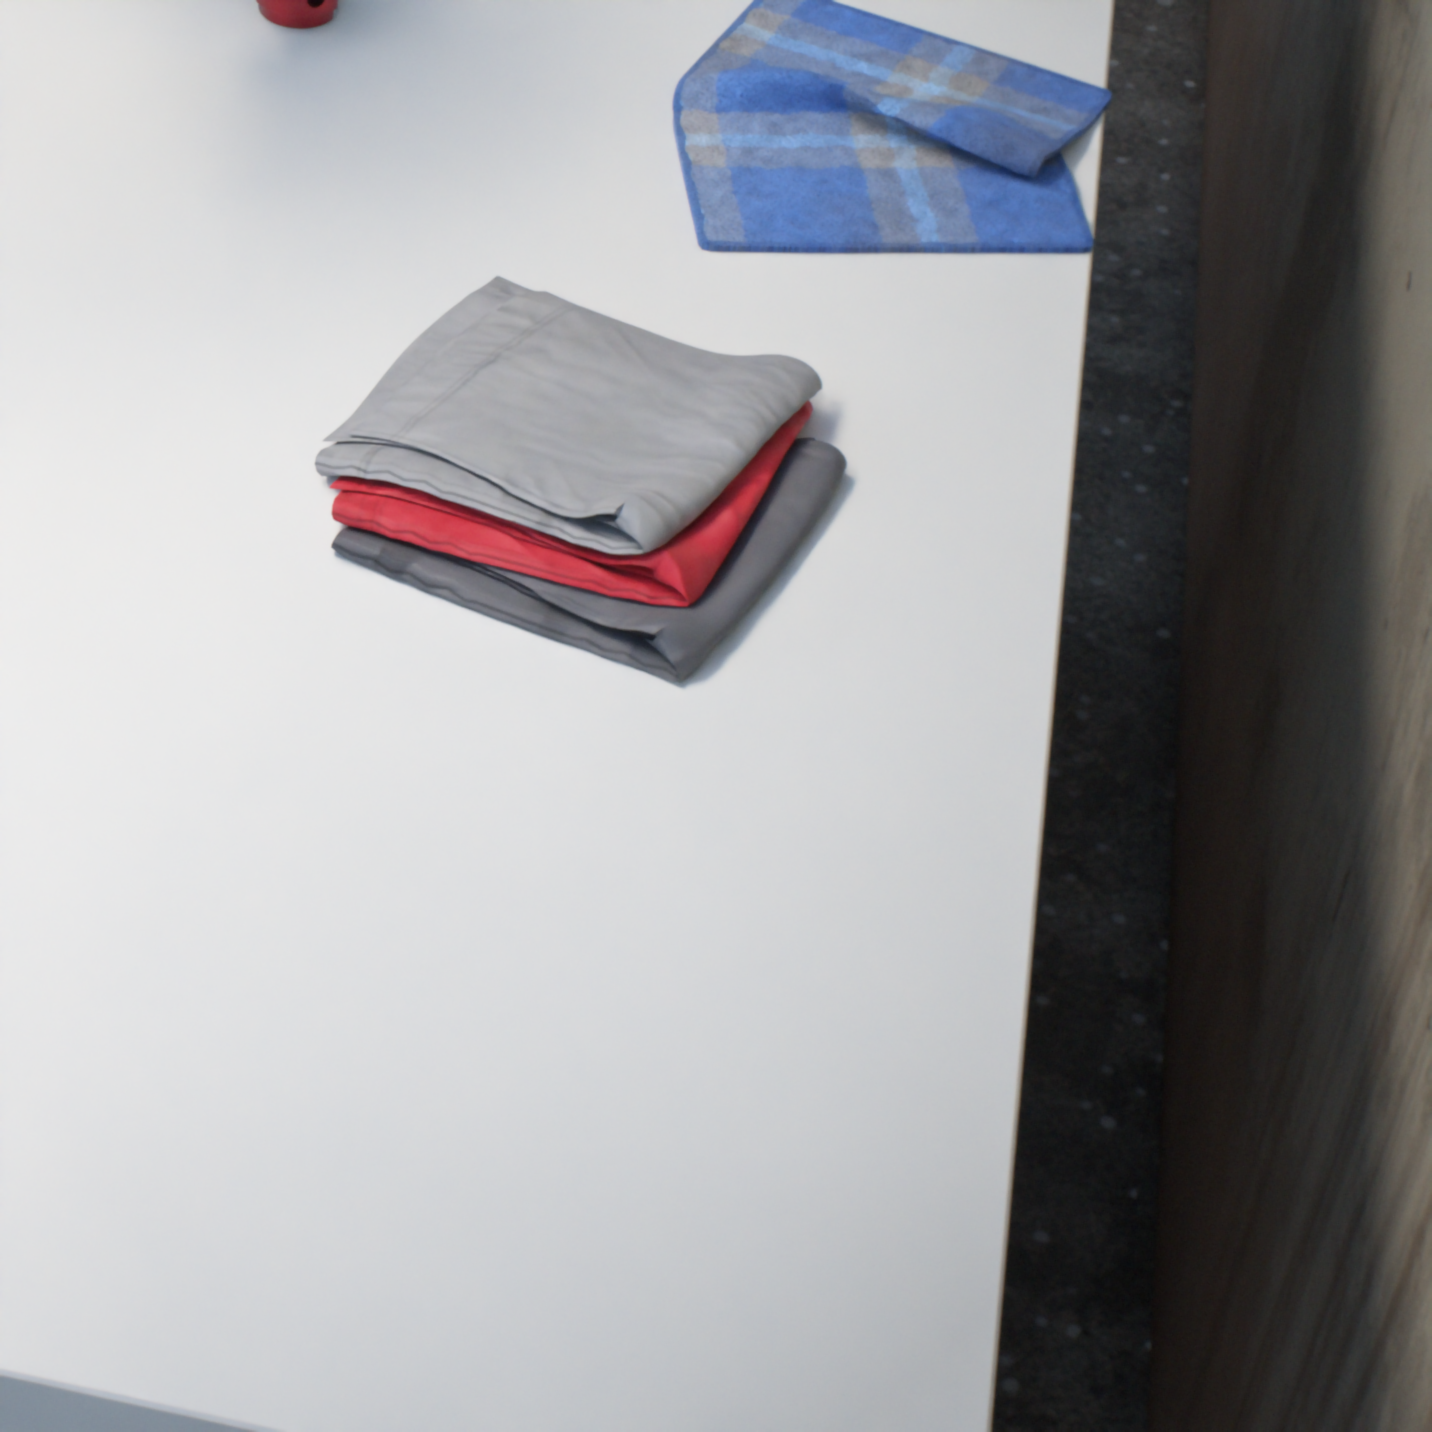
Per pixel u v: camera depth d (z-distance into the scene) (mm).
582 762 1417
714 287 1657
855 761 1420
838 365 1614
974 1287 1225
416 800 1399
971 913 1359
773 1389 1192
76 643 1464
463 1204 1248
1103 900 2554
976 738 1432
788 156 1733
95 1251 1230
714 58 1796
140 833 1382
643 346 1592
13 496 1534
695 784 1409
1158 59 3388
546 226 1691
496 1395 1188
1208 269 3040
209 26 1817
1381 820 1764
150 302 1640
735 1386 1193
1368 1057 1690
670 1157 1266
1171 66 3380
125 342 1617
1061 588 1503
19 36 1807
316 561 1506
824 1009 1320
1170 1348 2173
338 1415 1181
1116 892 2560
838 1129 1277
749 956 1340
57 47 1800
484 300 1628
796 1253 1235
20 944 1337
